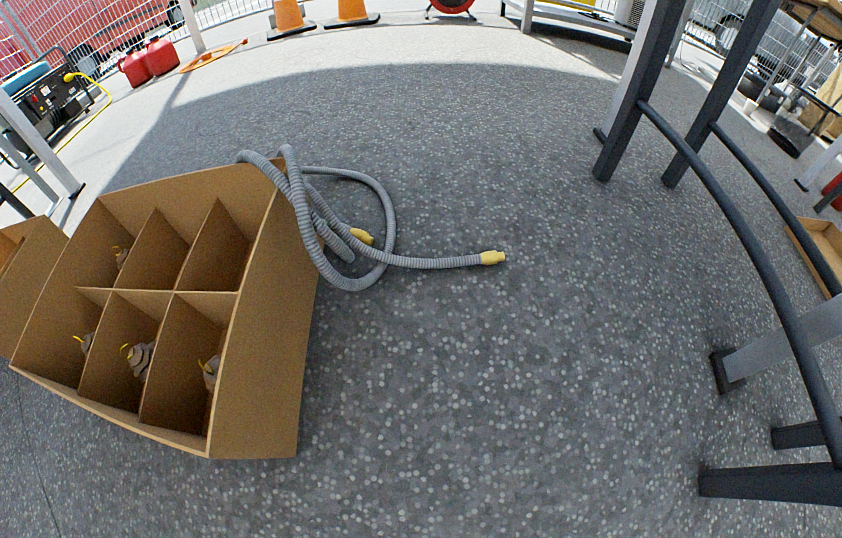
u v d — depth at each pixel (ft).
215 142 1.879
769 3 0.440
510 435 0.817
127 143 2.218
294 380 0.867
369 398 0.904
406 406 0.887
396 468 0.775
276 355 0.765
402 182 1.475
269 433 0.659
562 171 1.519
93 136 2.734
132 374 0.825
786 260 1.107
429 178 1.487
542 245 1.230
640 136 1.808
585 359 0.939
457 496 0.718
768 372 0.756
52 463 0.577
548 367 0.935
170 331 0.739
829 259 1.064
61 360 0.671
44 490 0.494
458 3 3.543
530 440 0.802
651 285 1.090
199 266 0.912
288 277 0.883
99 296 0.844
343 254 0.955
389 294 1.121
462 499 0.712
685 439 0.705
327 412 0.876
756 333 0.879
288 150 0.823
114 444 0.711
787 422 0.597
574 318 1.032
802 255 1.109
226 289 1.079
